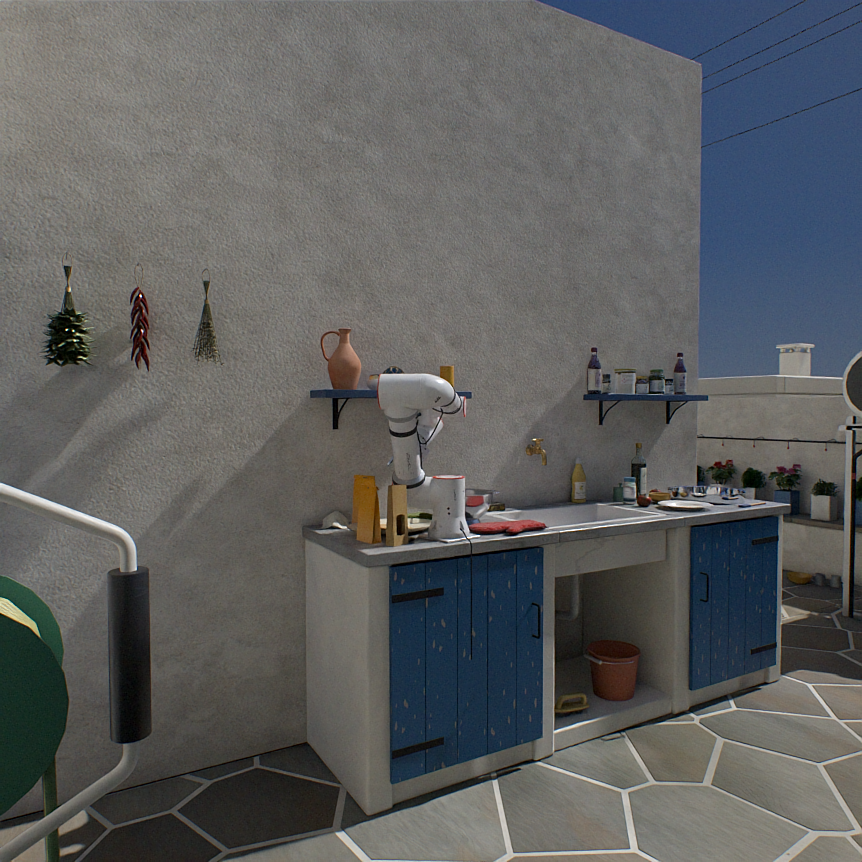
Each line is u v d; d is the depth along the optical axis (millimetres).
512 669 2475
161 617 2440
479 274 3086
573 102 3334
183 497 2466
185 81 2427
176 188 2422
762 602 3216
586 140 3384
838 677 3386
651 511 3071
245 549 2585
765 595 3226
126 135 2336
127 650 513
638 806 2286
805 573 5275
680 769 2520
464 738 2377
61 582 2276
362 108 2773
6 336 2177
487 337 3118
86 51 2267
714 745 2704
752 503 3321
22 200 2188
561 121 3300
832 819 2211
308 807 2283
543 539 2523
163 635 2445
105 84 2299
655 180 3637
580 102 3357
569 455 3389
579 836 2125
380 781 2242
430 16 2919
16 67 2169
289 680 2689
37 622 1076
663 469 3735
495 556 2421
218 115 2488
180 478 2458
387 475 2881
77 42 2253
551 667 2600
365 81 2776
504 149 3135
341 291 2751
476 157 3059
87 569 2315
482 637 2403
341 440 2770
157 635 2435
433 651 2302
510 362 3188
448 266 3002
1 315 2169
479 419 3109
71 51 2245
